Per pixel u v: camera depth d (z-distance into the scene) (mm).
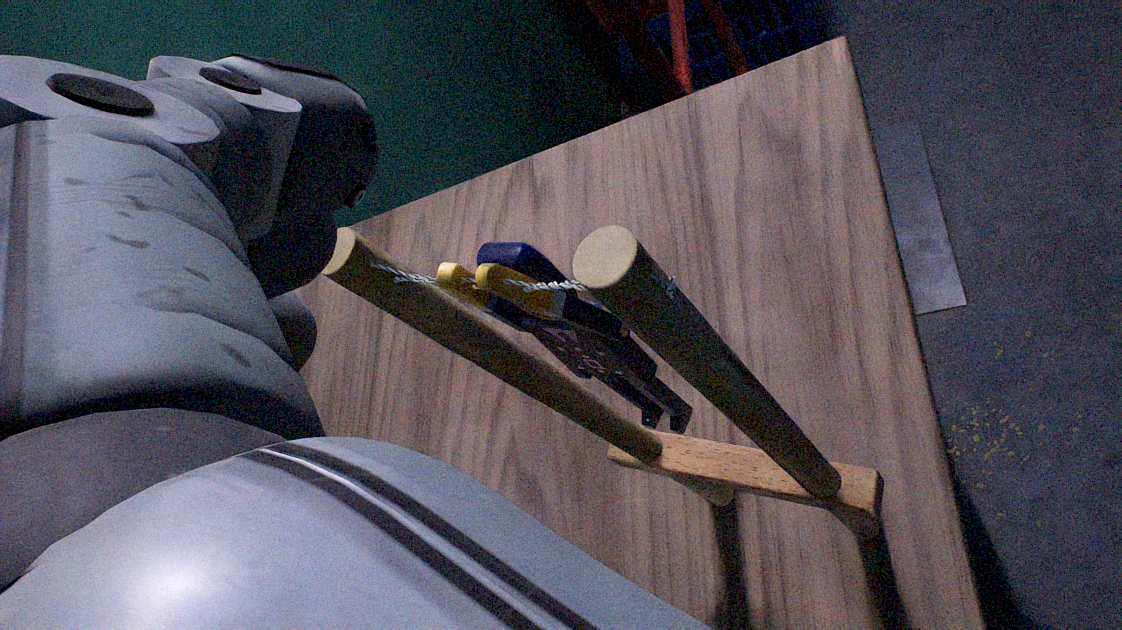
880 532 318
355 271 159
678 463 281
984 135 1219
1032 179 1152
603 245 121
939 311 1148
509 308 179
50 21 544
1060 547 956
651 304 125
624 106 1680
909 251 1203
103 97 52
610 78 1659
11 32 517
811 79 428
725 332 394
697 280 415
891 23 1395
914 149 1266
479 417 460
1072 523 959
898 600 305
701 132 455
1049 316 1066
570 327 177
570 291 166
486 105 1113
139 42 606
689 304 137
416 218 569
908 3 1393
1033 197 1141
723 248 415
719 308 401
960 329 1122
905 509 316
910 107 1308
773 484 259
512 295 146
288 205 85
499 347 200
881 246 367
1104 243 1065
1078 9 1218
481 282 141
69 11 559
